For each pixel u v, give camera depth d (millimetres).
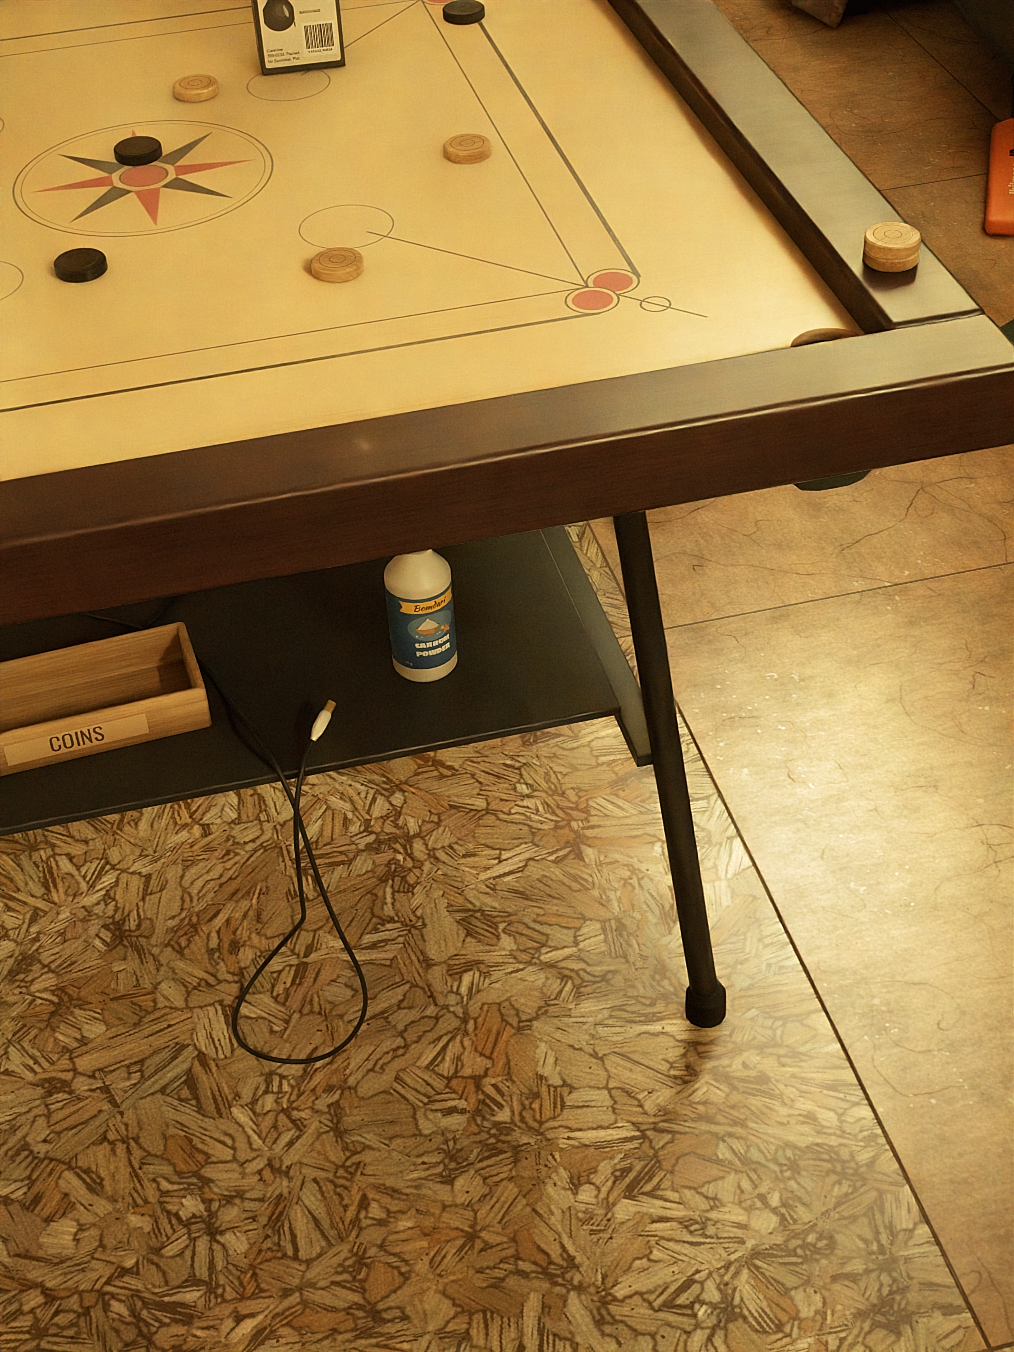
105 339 1160
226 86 1429
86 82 1445
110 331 1166
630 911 1657
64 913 1684
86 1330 1377
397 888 1689
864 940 1622
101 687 1480
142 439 1076
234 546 1003
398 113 1381
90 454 1066
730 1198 1437
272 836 1745
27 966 1639
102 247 1248
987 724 1816
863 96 2859
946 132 2757
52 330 1170
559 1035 1559
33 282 1216
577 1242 1414
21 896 1701
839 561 2014
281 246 1238
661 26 1422
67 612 1004
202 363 1134
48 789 1404
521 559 1588
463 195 1281
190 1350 1362
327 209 1274
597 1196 1443
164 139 1365
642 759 1420
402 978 1612
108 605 1007
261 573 1018
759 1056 1535
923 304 1106
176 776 1409
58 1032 1584
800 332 1132
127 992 1613
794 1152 1465
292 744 1430
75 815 1384
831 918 1642
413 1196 1450
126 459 1061
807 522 2068
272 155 1338
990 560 2005
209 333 1160
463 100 1393
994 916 1636
